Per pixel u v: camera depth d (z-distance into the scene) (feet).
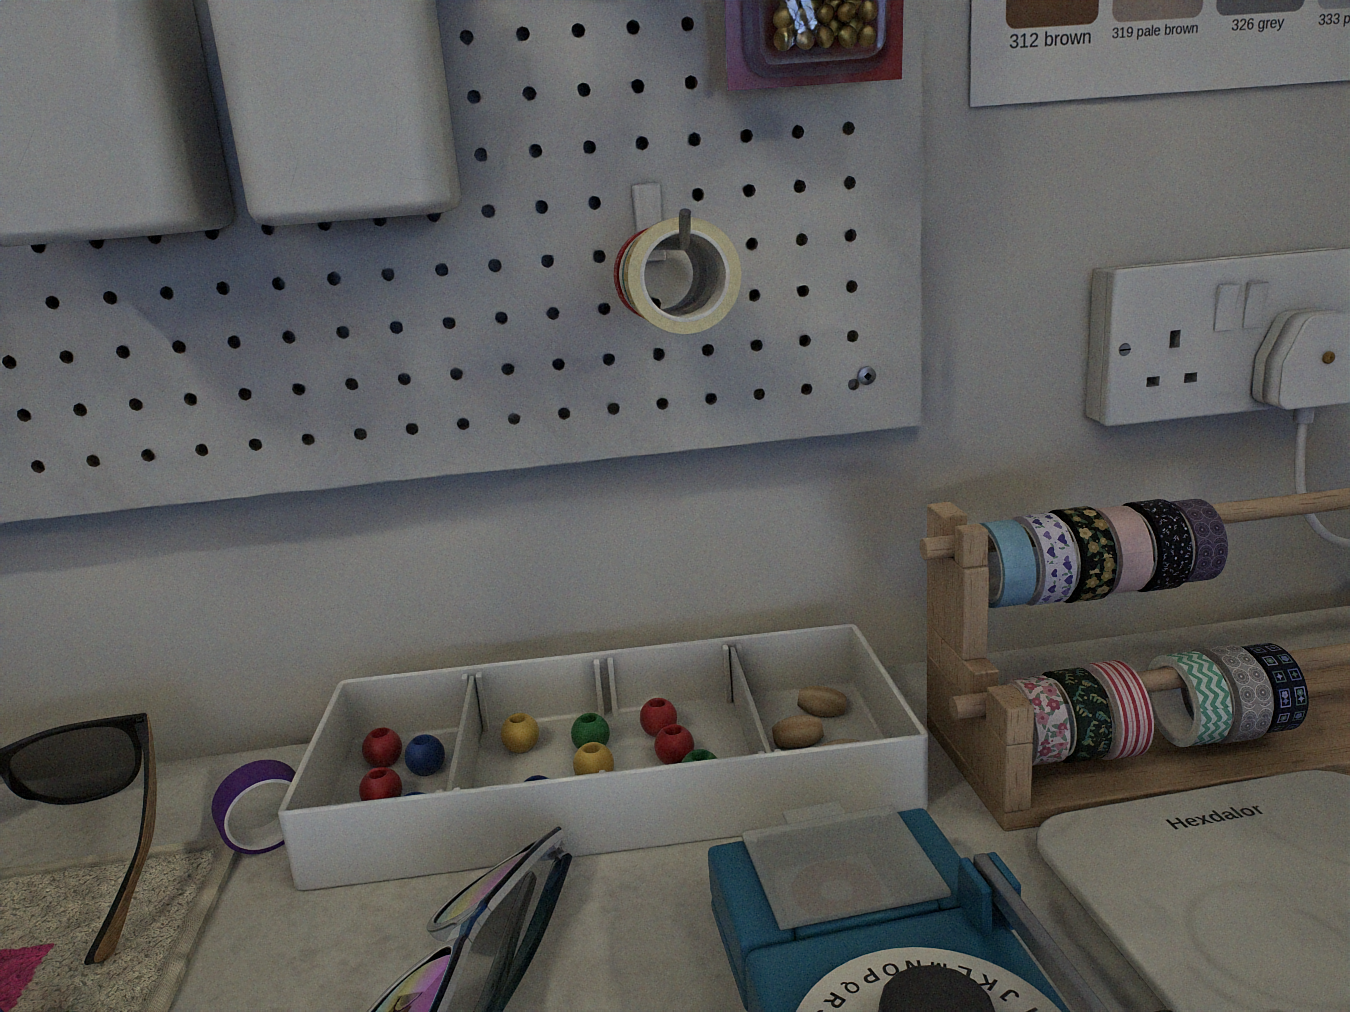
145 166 1.238
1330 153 1.802
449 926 1.190
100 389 1.555
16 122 1.205
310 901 1.378
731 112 1.562
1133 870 1.231
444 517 1.775
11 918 1.369
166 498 1.616
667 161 1.571
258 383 1.584
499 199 1.553
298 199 1.271
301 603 1.785
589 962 1.231
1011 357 1.832
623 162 1.562
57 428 1.563
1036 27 1.661
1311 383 1.749
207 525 1.723
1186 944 1.111
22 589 1.712
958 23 1.651
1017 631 2.001
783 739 1.616
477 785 1.597
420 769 1.614
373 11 1.222
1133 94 1.714
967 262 1.770
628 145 1.556
